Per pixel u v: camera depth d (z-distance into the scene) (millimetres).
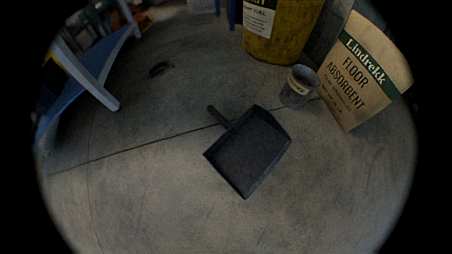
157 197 411
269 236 347
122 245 303
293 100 488
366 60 227
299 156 460
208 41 787
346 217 327
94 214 344
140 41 916
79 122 570
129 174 443
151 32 983
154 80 646
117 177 435
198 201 409
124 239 319
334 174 417
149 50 805
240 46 747
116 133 521
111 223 342
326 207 366
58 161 439
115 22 791
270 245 330
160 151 483
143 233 345
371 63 212
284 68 657
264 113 476
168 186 429
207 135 506
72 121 582
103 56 471
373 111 286
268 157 461
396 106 581
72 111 628
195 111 550
